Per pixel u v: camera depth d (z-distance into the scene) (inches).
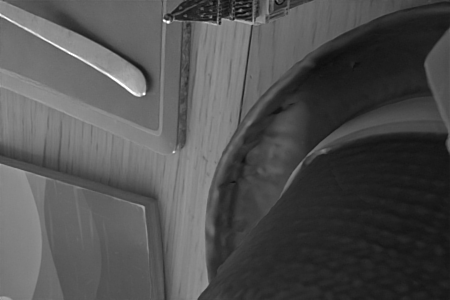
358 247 7.79
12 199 16.73
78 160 15.60
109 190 15.10
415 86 10.63
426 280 7.33
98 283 15.72
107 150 14.97
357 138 10.00
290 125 11.90
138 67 13.40
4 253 17.42
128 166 14.76
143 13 12.92
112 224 14.98
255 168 12.42
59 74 14.70
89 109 14.53
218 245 12.97
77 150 15.52
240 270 8.25
